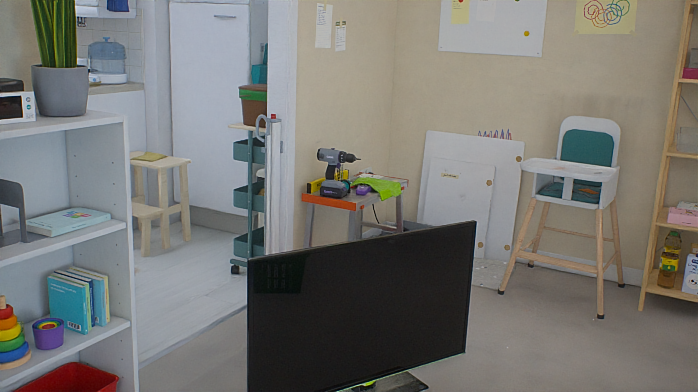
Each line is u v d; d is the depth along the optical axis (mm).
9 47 1949
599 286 3300
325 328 2380
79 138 2094
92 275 2110
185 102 4250
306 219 3446
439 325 2688
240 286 3515
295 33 3171
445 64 4018
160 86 4223
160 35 4157
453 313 2716
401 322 2572
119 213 2076
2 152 1947
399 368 2622
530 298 3515
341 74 3632
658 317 3347
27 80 2015
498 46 3836
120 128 2002
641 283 3724
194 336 2949
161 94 4241
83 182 2126
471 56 3934
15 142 1978
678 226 3252
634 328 3213
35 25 1872
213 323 3080
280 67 3194
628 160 3639
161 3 4124
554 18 3675
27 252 1782
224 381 2606
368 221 4202
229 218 4338
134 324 2159
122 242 2095
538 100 3802
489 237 4017
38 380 2154
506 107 3896
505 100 3890
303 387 2387
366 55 3846
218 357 2785
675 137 3508
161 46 4178
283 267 2227
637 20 3484
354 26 3675
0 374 1807
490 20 3828
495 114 3934
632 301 3530
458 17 3912
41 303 2144
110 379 2202
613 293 3626
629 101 3579
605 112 3646
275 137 3222
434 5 3979
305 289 2295
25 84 2011
